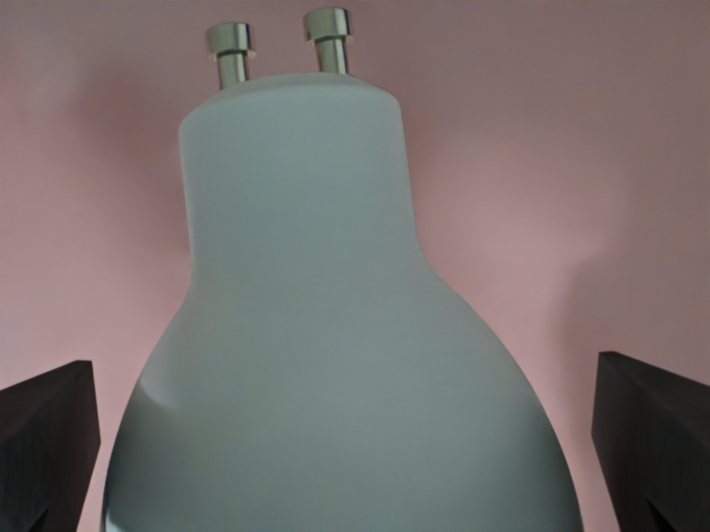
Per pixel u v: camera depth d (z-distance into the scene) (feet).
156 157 0.754
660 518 0.419
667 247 0.756
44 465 0.419
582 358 0.760
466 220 0.755
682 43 0.749
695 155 0.753
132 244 0.757
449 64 0.750
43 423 0.417
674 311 0.758
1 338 0.760
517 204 0.755
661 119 0.752
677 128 0.752
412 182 0.754
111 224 0.756
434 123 0.752
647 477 0.422
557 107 0.751
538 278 0.757
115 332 0.760
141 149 0.753
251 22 0.749
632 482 0.438
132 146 0.753
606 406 0.463
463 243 0.756
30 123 0.753
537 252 0.756
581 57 0.750
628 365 0.451
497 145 0.753
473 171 0.754
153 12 0.749
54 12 0.749
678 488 0.393
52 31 0.749
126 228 0.756
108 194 0.755
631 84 0.750
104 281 0.758
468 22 0.749
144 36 0.749
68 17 0.749
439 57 0.750
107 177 0.754
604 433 0.468
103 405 0.763
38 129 0.753
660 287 0.757
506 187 0.754
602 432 0.470
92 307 0.759
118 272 0.758
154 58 0.750
